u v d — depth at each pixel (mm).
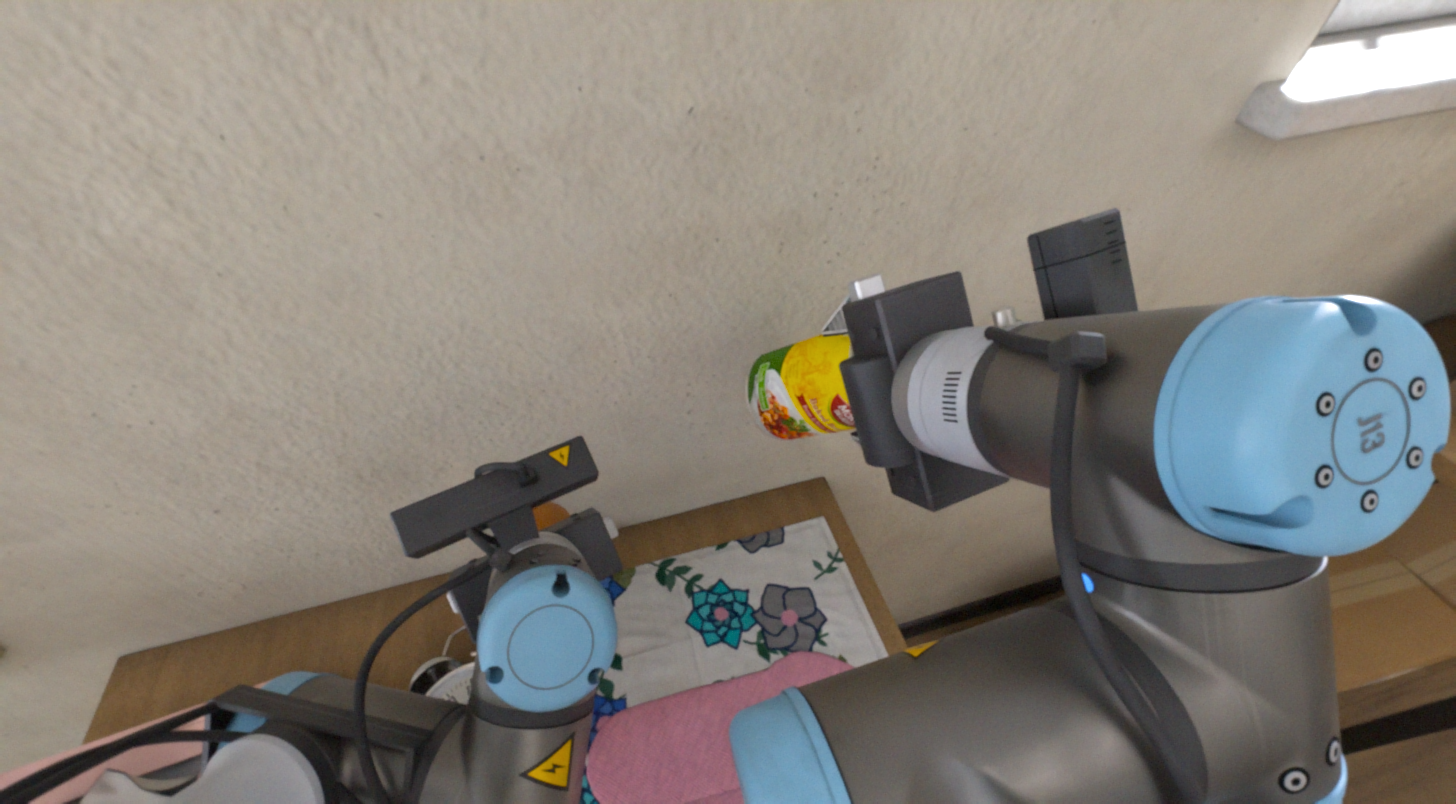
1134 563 160
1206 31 386
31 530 426
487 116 307
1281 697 150
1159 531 152
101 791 387
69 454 388
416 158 313
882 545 881
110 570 478
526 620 251
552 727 267
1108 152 439
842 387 372
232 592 542
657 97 323
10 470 385
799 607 571
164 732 253
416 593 597
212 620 566
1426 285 738
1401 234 634
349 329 377
